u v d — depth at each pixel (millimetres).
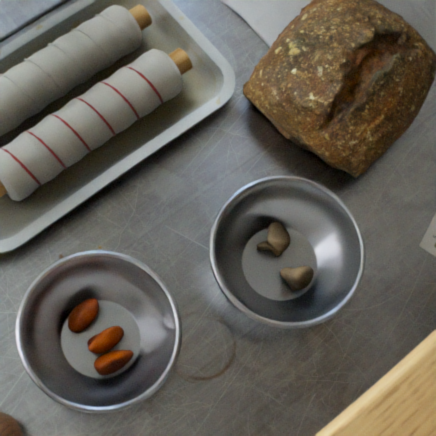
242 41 732
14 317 632
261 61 676
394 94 643
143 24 692
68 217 663
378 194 695
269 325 604
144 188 677
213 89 699
